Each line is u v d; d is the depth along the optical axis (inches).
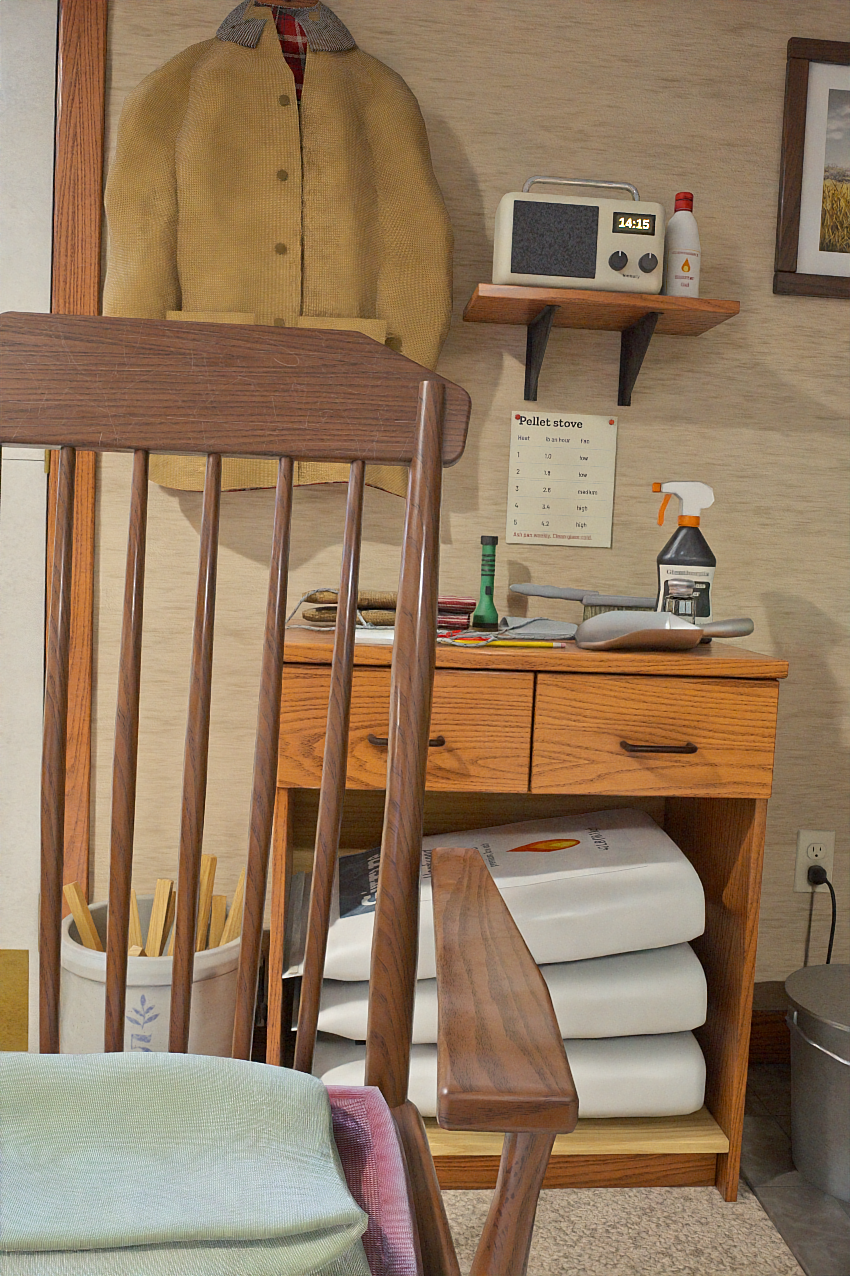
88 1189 27.63
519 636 63.80
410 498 39.88
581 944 59.35
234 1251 25.51
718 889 64.75
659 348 73.69
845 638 76.57
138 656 38.54
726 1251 57.26
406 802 38.22
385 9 70.27
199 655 38.56
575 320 70.33
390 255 67.79
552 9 71.15
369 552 73.22
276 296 67.17
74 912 66.89
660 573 66.69
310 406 40.12
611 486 74.09
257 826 37.92
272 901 57.91
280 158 66.19
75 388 39.40
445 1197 61.14
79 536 70.91
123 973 37.10
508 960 26.89
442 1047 21.59
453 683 56.92
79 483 70.62
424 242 67.82
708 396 74.26
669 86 72.23
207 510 39.42
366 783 56.99
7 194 69.44
